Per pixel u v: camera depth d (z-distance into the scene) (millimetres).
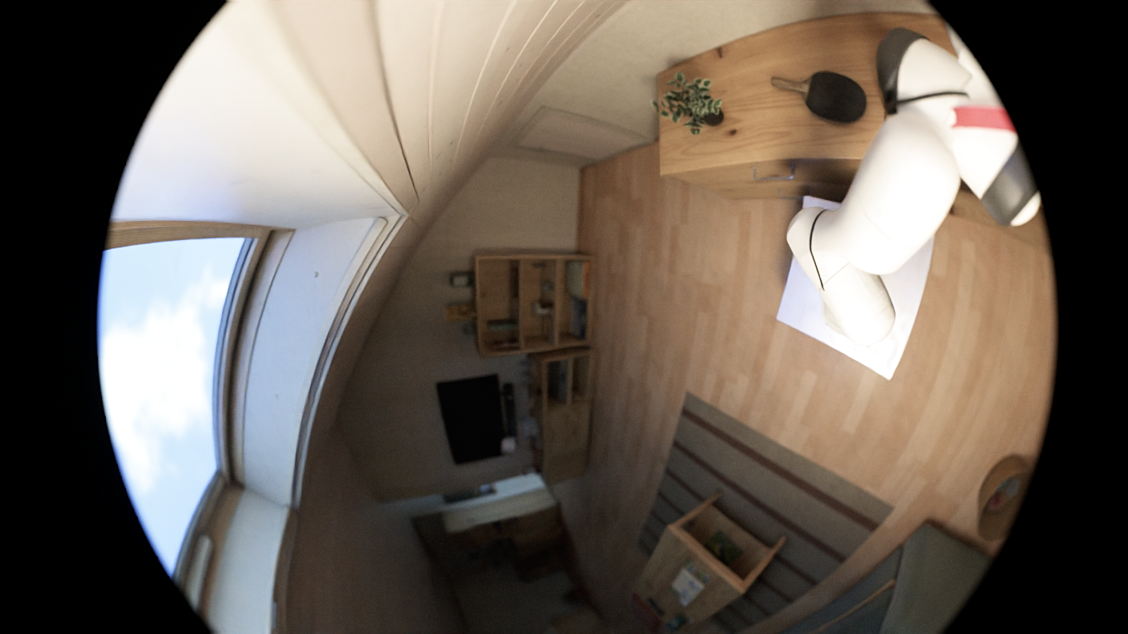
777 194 781
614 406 2196
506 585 3676
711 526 1141
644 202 1630
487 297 2129
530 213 2121
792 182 610
